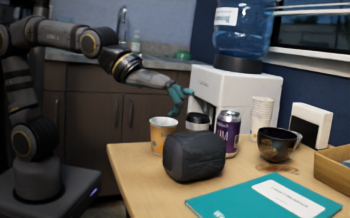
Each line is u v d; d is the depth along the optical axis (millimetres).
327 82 1064
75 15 1572
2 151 579
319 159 612
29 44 502
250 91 1066
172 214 402
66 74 1125
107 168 1300
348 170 543
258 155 736
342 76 1010
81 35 461
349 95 979
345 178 550
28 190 499
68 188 616
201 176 519
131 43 1747
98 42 458
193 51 2089
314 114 871
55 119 1108
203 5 2015
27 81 534
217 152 538
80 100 1181
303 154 792
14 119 505
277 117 1186
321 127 840
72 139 1170
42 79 687
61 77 1110
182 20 2083
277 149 648
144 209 398
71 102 1153
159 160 598
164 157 513
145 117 1414
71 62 1133
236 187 518
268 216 430
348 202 522
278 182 567
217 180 552
